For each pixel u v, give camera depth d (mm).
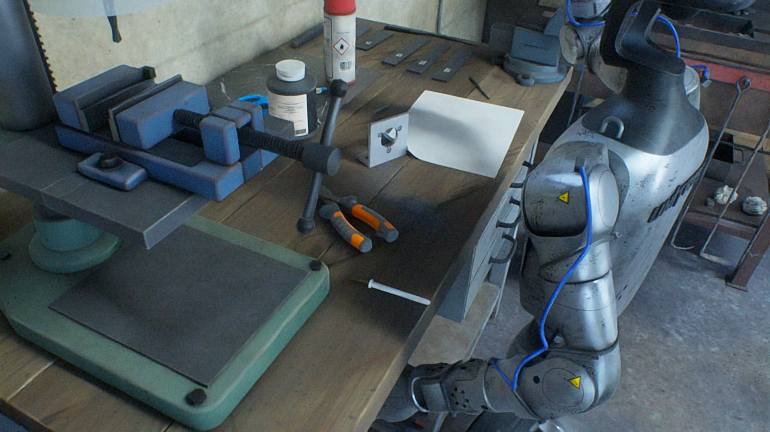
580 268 519
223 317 626
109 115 511
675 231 2019
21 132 581
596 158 524
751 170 2268
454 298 1240
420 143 1028
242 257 705
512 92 1225
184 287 659
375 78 1246
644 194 546
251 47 1305
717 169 2167
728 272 2137
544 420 595
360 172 945
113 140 491
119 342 592
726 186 2061
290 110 974
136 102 488
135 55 1011
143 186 479
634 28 597
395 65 1306
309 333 665
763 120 1734
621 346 1824
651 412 1629
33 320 613
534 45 1254
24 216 814
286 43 1395
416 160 983
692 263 2170
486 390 633
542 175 536
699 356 1803
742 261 2021
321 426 570
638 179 540
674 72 548
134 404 579
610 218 518
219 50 1210
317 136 1034
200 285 663
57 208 470
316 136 1034
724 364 1781
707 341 1855
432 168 965
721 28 2102
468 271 1178
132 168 478
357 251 786
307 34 1400
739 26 2080
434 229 832
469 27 2790
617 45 551
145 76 540
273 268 692
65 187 473
